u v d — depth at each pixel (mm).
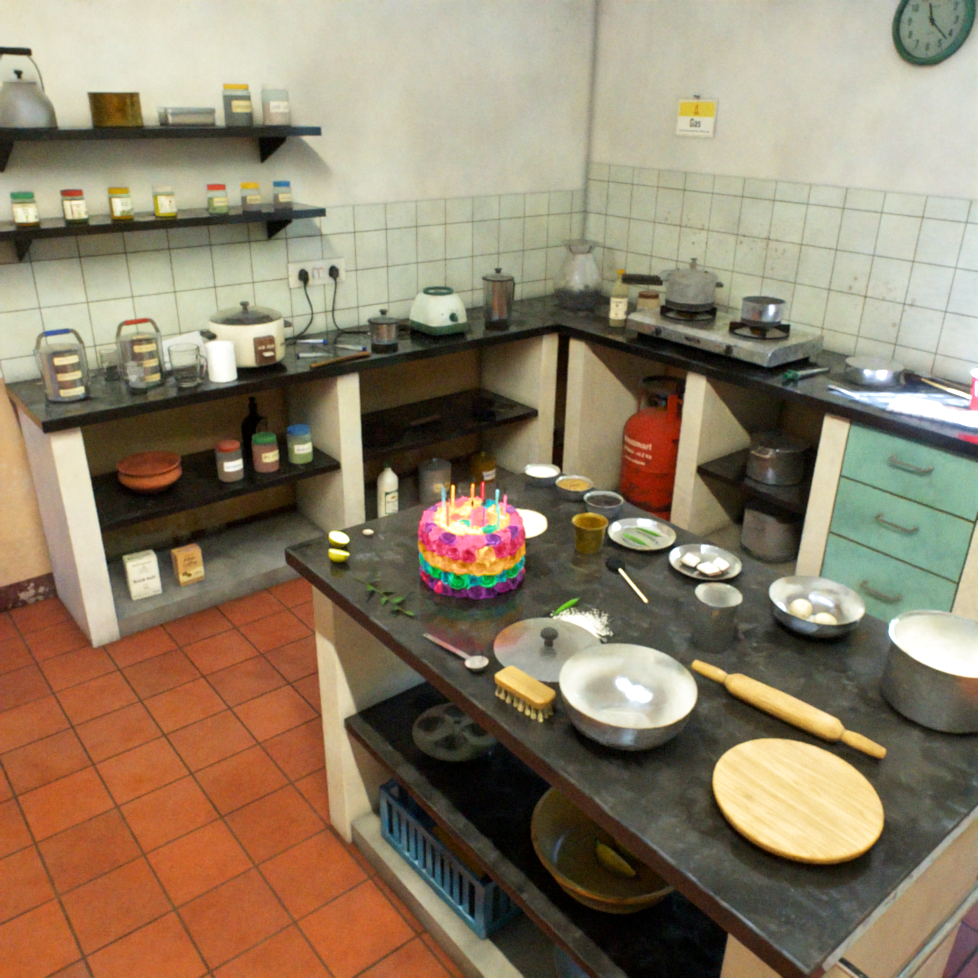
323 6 3108
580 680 1430
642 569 1845
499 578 1719
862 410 2755
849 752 1337
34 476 2967
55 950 1890
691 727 1384
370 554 1884
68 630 3007
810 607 1655
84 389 2721
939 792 1262
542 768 1322
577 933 1508
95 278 2924
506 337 3572
